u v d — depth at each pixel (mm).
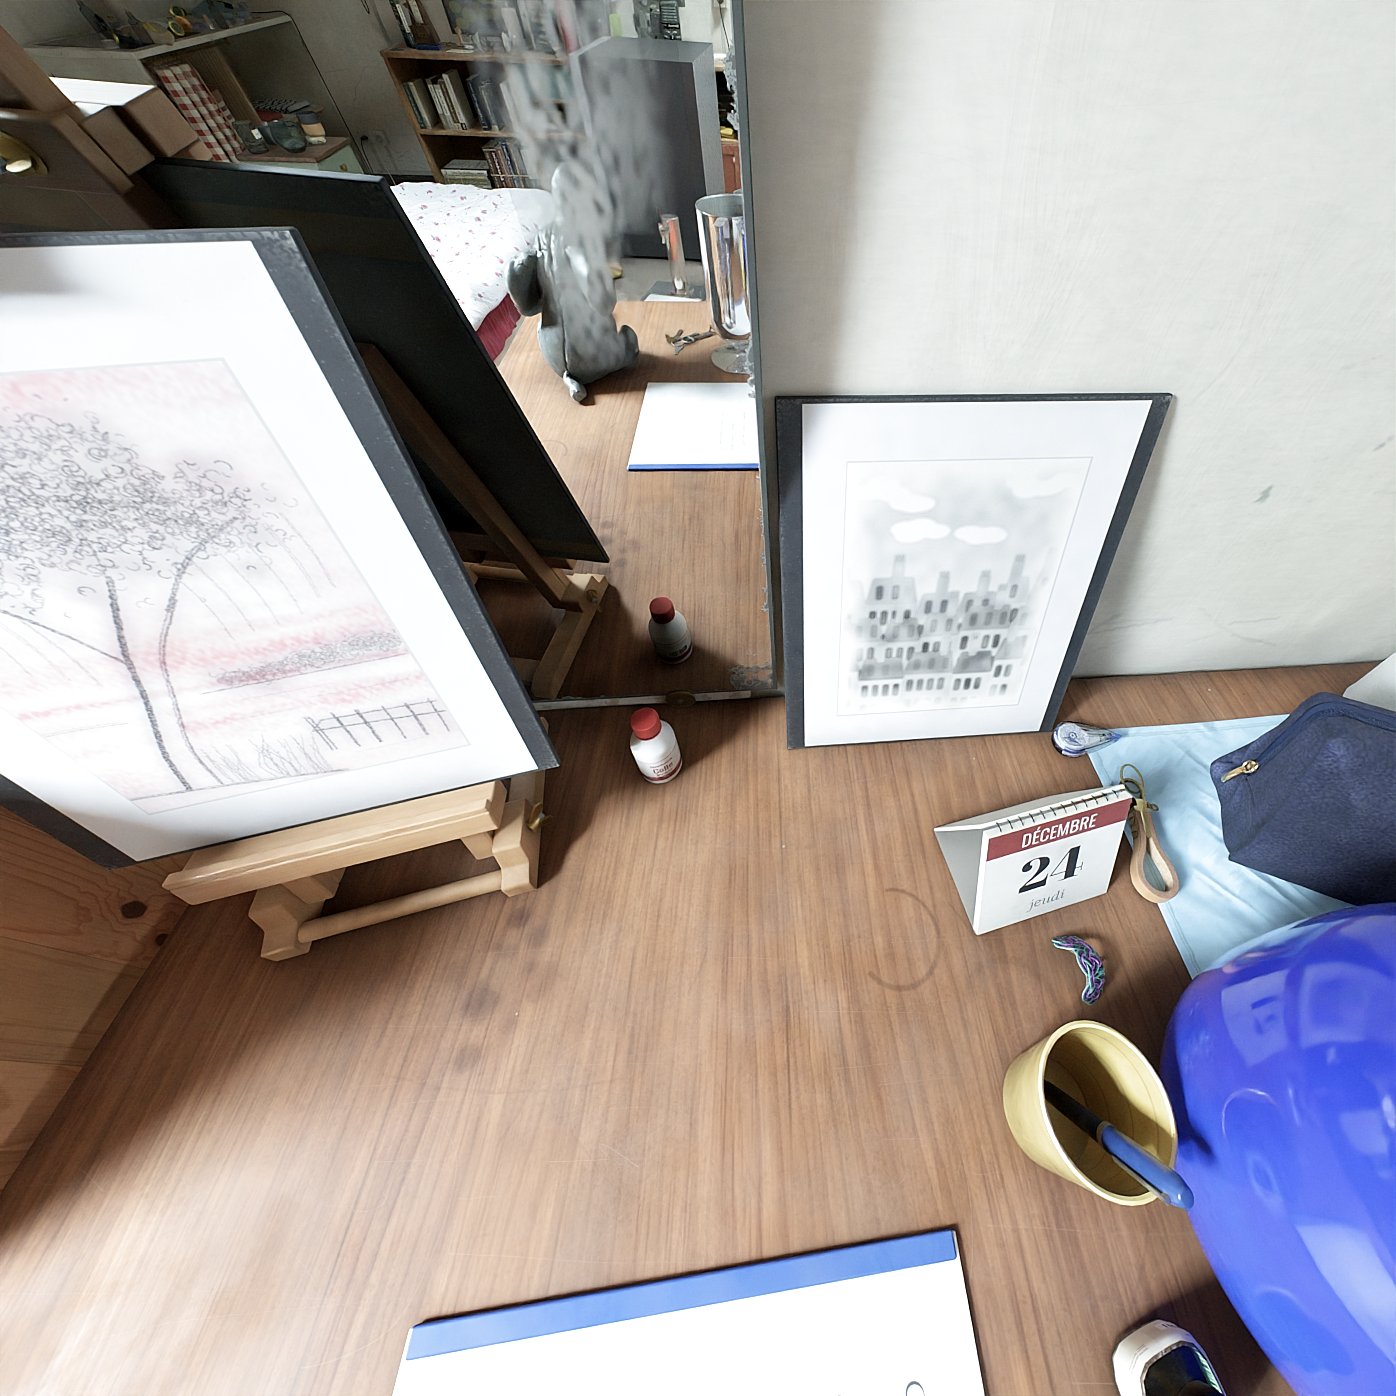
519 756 404
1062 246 315
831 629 471
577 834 489
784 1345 300
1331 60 266
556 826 493
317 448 257
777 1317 306
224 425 242
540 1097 368
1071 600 479
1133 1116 324
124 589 268
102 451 235
